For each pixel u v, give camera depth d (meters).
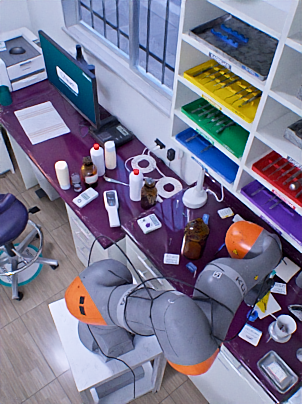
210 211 1.797
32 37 2.577
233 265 1.074
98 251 2.057
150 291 1.057
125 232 1.734
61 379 2.181
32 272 2.587
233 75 1.256
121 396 1.995
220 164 1.406
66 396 2.128
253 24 0.941
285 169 1.199
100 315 1.161
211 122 1.343
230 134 1.307
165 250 1.665
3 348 2.280
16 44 2.575
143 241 1.691
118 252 1.979
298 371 1.369
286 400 1.432
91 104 1.996
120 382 1.942
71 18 2.377
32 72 2.558
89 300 1.178
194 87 1.235
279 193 1.155
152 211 1.792
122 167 2.163
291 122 1.137
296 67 1.009
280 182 1.179
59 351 2.275
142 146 2.269
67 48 2.526
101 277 1.240
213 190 1.876
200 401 2.123
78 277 1.272
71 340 1.557
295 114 1.159
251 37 1.151
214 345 0.953
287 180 1.173
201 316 0.919
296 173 1.187
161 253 1.655
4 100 2.439
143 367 2.084
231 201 1.808
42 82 2.633
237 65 1.058
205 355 0.924
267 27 0.913
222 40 1.138
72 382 2.172
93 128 2.255
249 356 1.398
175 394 2.143
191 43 1.148
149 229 1.707
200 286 1.052
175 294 0.950
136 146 2.268
